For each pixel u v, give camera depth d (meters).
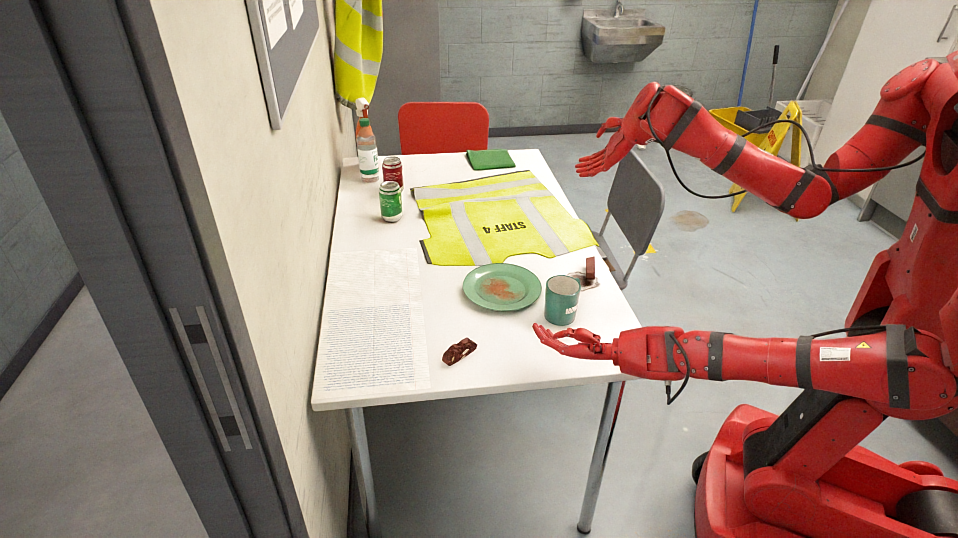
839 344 0.863
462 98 3.972
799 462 1.206
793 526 1.268
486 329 1.293
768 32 4.010
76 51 0.454
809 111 3.822
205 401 0.695
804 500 1.214
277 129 0.983
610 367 1.197
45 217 2.372
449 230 1.650
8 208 2.153
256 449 0.759
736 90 4.234
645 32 3.528
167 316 0.615
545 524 1.670
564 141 4.120
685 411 2.032
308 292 1.237
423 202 1.788
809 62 4.187
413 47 2.653
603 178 3.616
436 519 1.678
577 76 3.998
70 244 0.537
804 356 0.875
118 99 0.480
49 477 1.779
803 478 1.219
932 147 0.905
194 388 0.681
